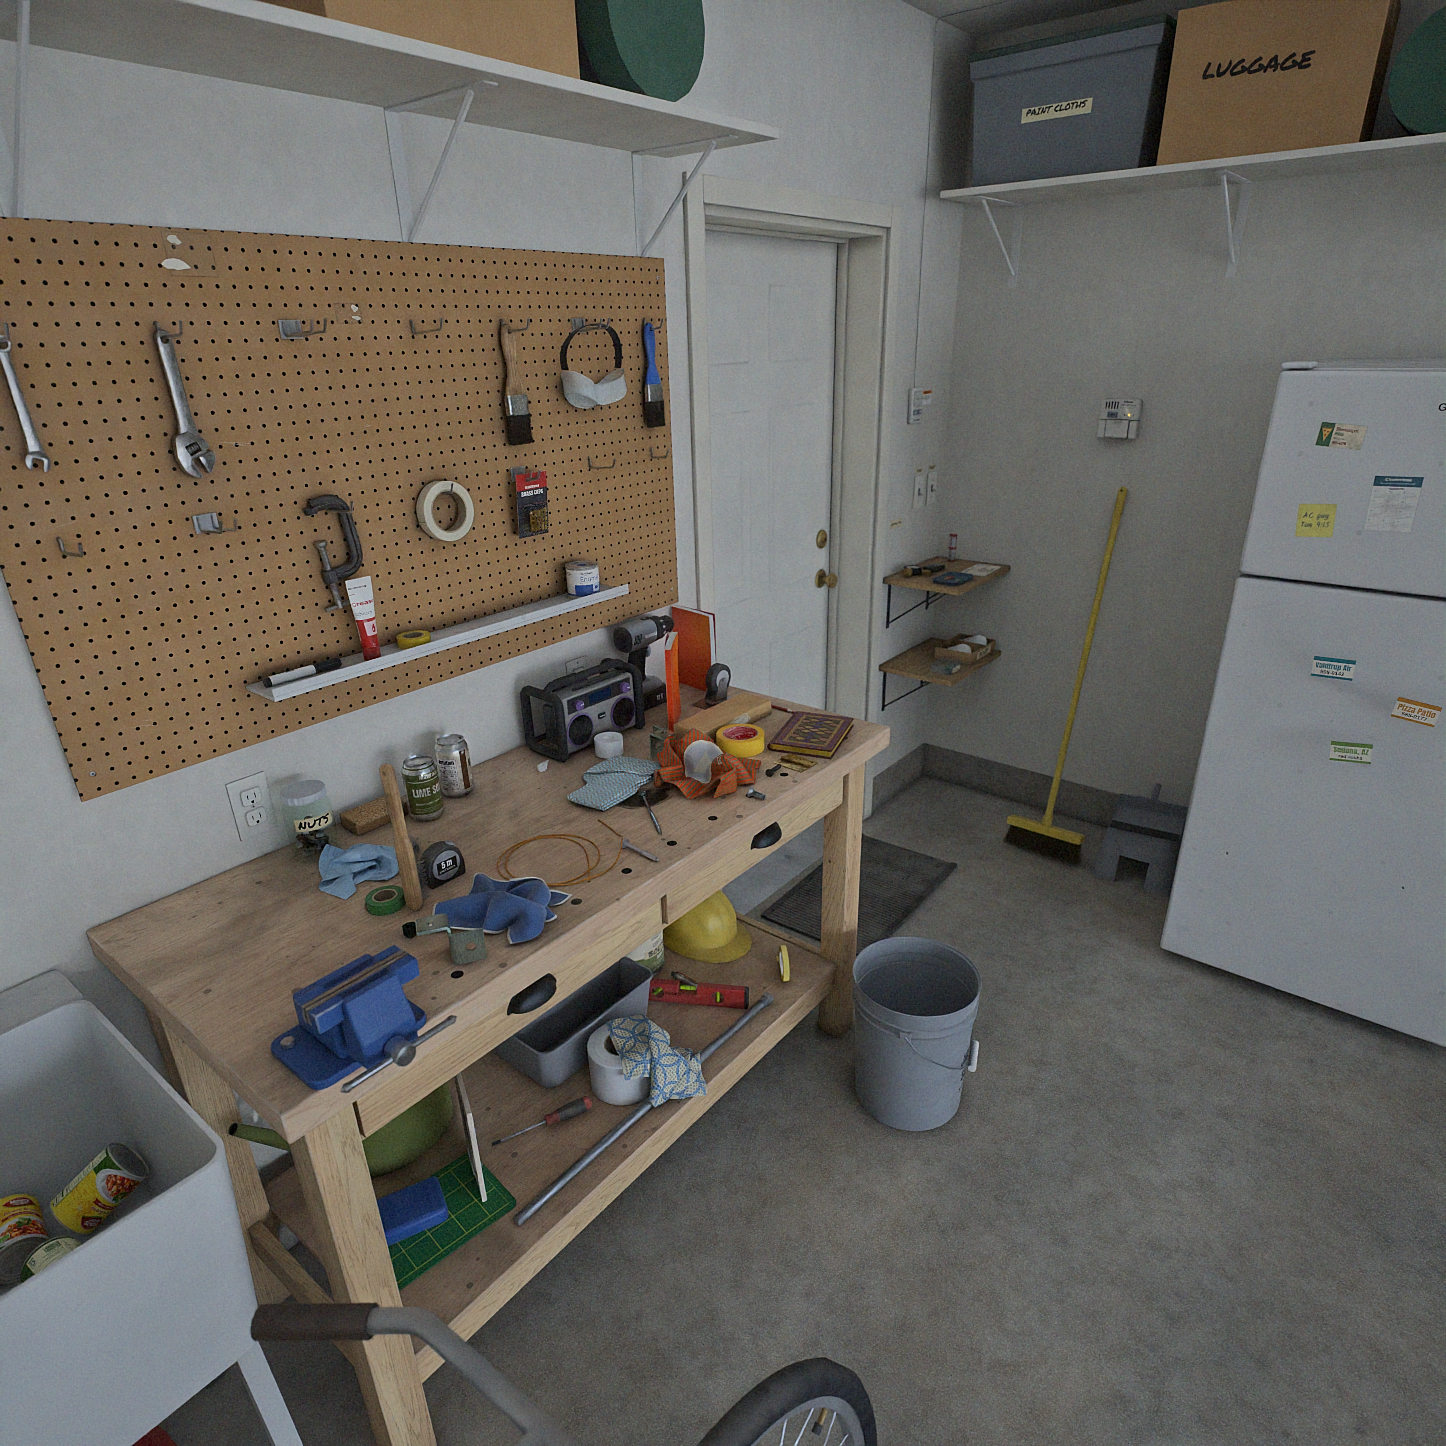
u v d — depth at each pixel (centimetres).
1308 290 260.9
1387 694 219.1
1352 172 246.7
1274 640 230.4
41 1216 135.6
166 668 147.4
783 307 273.5
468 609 190.1
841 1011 247.0
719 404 262.2
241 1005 131.6
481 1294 160.1
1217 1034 249.2
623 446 212.9
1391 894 232.9
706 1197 205.7
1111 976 272.3
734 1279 187.7
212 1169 111.2
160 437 138.9
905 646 356.7
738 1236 196.6
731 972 239.0
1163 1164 211.1
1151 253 281.6
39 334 124.7
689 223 213.6
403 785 191.2
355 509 165.8
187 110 133.8
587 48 158.1
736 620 293.2
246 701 158.7
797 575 314.0
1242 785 246.7
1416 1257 188.9
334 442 159.8
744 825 178.7
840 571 327.4
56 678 135.9
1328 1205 200.5
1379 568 211.9
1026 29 282.6
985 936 291.4
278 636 160.4
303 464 156.6
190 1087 158.9
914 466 327.9
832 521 321.2
